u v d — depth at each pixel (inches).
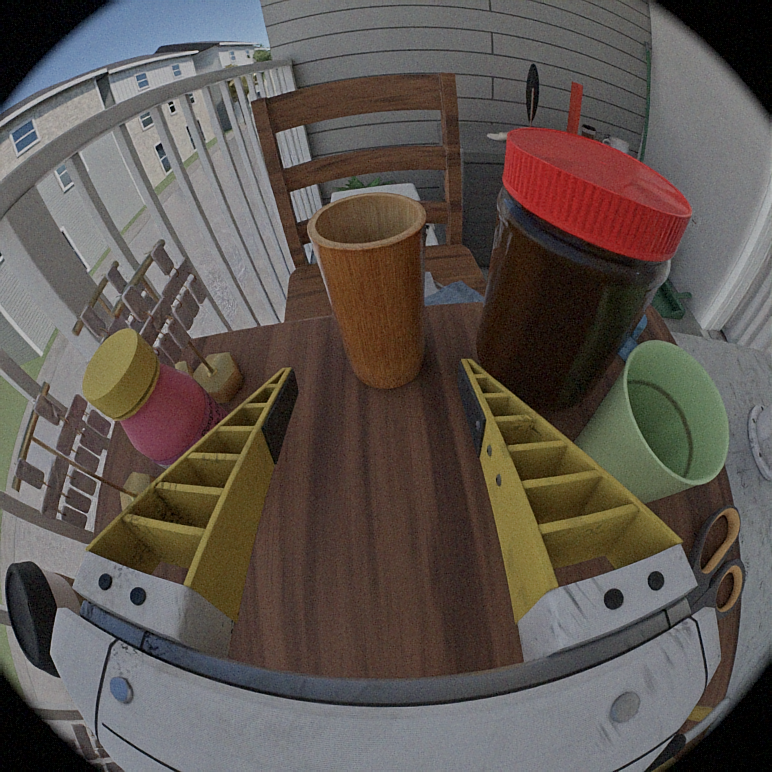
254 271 28.95
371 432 7.96
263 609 5.88
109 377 3.83
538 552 2.08
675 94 21.27
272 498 7.28
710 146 21.29
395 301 5.98
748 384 10.88
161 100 10.27
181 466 3.19
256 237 30.05
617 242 3.22
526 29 25.58
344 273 5.37
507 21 24.91
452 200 24.28
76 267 8.22
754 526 6.91
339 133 47.85
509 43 29.37
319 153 51.17
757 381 10.80
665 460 5.28
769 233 17.76
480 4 22.48
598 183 2.90
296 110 17.91
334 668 5.10
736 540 4.53
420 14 26.08
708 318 38.61
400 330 6.72
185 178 16.11
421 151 21.53
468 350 8.94
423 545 6.45
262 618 5.76
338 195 41.34
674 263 45.26
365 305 5.97
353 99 18.07
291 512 7.08
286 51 31.37
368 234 6.63
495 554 6.15
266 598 6.02
